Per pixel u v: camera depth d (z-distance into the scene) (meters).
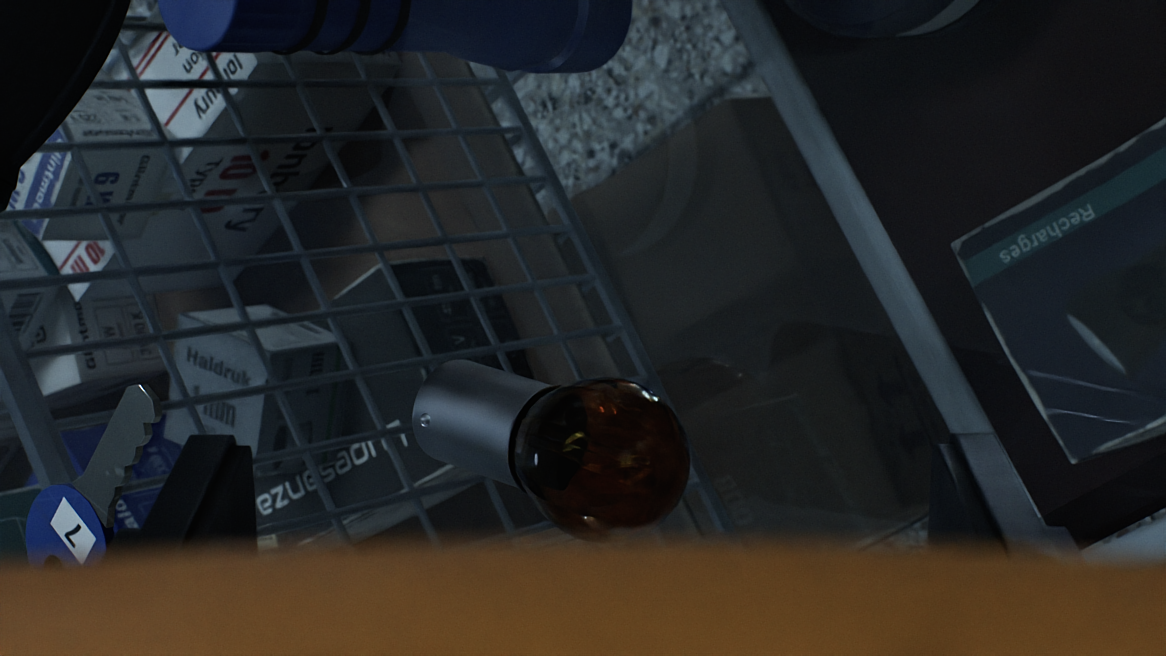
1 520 0.900
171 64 0.865
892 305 0.817
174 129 0.869
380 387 0.845
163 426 0.992
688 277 1.259
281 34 0.490
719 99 1.409
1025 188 0.775
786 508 1.232
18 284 0.642
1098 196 0.664
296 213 0.964
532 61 0.567
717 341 1.250
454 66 0.892
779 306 1.218
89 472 0.361
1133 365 0.662
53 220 0.847
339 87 0.890
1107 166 0.661
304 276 0.965
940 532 0.238
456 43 0.544
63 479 0.613
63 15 0.304
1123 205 0.659
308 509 0.880
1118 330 0.664
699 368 1.260
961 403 0.802
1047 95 0.766
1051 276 0.677
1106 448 0.672
